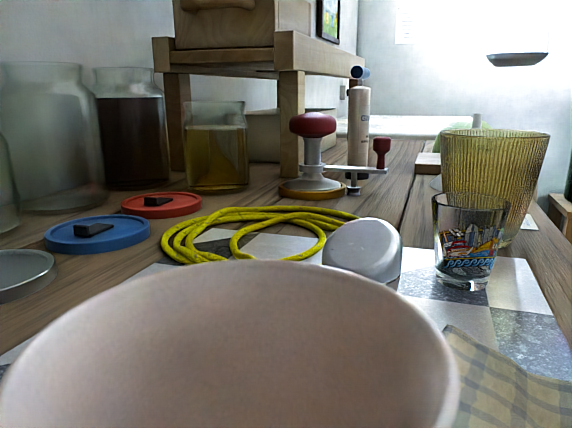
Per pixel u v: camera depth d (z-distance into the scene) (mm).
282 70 641
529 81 2413
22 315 272
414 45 2543
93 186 639
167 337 118
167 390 119
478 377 188
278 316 125
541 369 216
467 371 190
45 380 85
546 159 2490
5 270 319
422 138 1293
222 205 530
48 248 384
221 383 128
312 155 572
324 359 121
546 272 332
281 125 670
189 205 491
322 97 1979
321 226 436
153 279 118
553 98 2400
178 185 643
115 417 105
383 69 2630
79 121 651
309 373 124
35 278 303
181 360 121
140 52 768
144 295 115
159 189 618
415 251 374
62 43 610
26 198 577
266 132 821
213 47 663
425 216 480
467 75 2500
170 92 713
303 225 441
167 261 355
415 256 363
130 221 440
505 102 2477
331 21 1939
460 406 166
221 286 125
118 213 498
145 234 409
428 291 300
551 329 252
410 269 336
